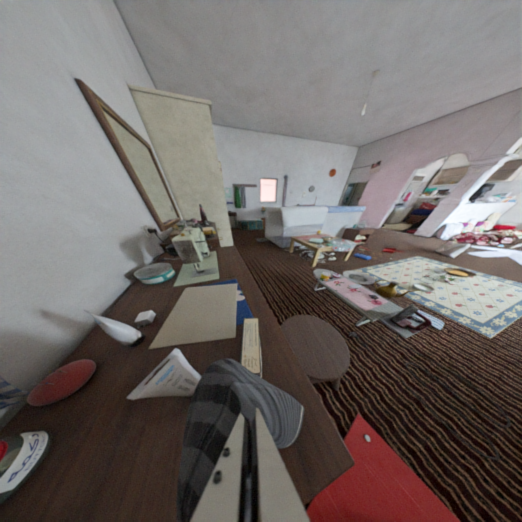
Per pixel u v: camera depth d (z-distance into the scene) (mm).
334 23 1299
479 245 2736
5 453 146
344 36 1403
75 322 321
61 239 335
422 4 1177
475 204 3001
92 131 530
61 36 494
